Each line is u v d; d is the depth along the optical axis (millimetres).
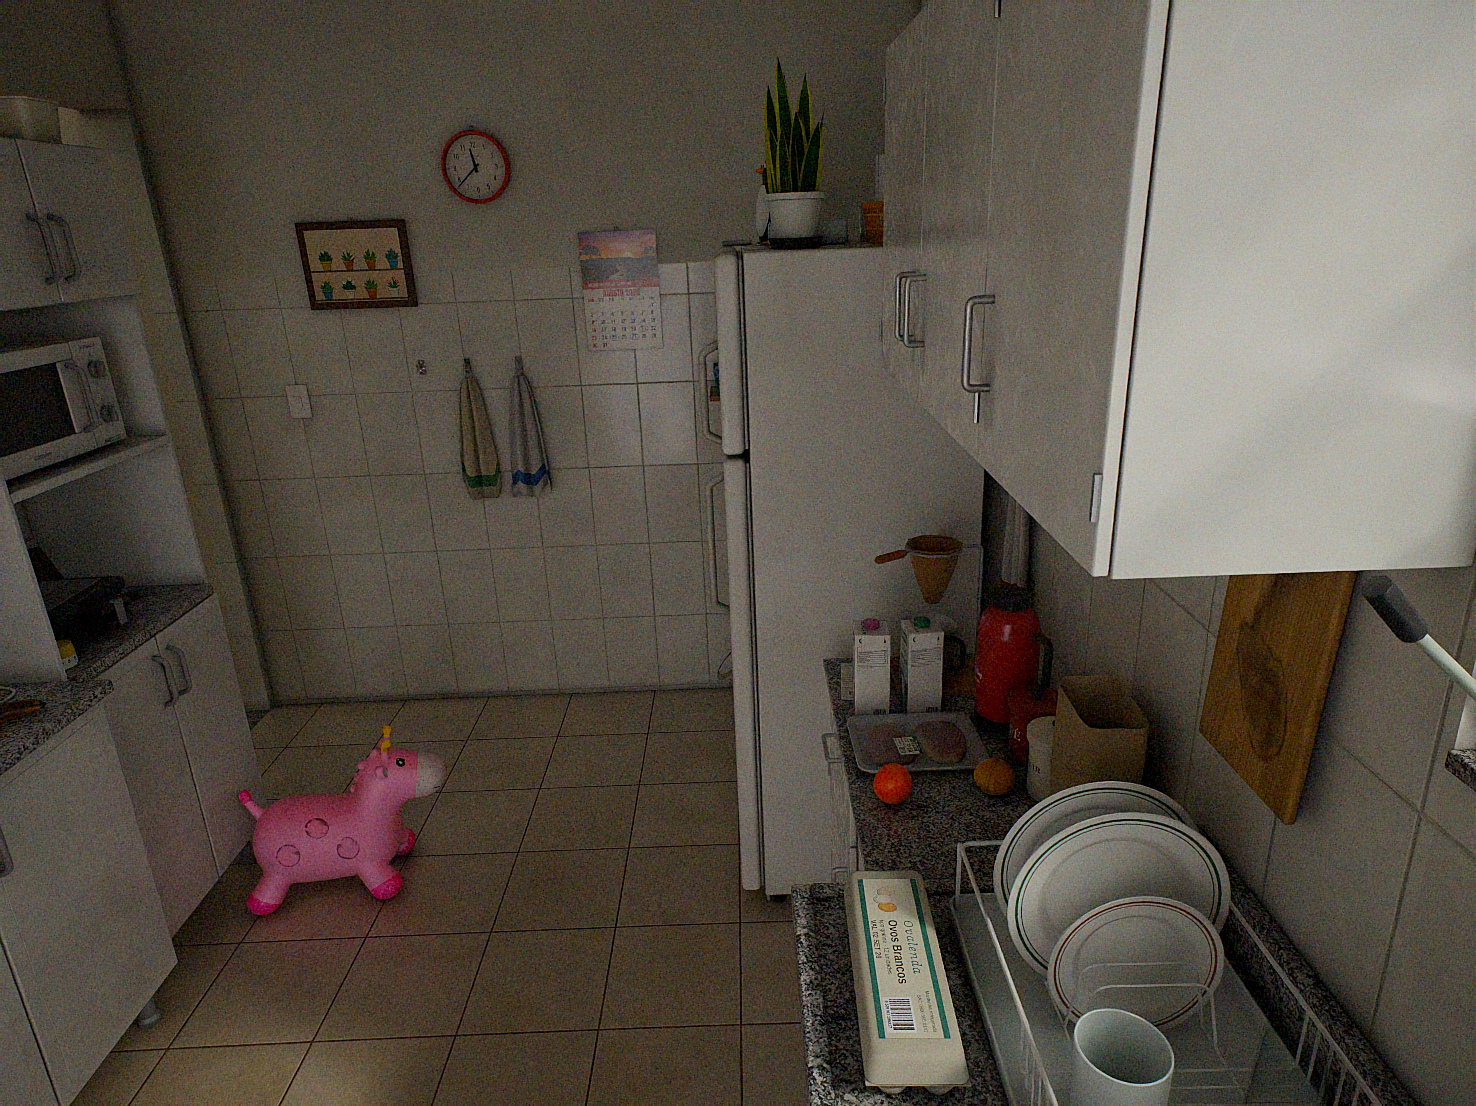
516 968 2375
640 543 3533
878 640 1828
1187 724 1320
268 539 3521
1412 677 874
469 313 3249
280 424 3376
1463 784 819
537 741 3406
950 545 1961
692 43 2976
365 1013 2262
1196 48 662
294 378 3322
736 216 3146
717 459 3425
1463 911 826
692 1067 2080
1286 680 1028
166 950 2231
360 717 3629
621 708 3611
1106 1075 851
